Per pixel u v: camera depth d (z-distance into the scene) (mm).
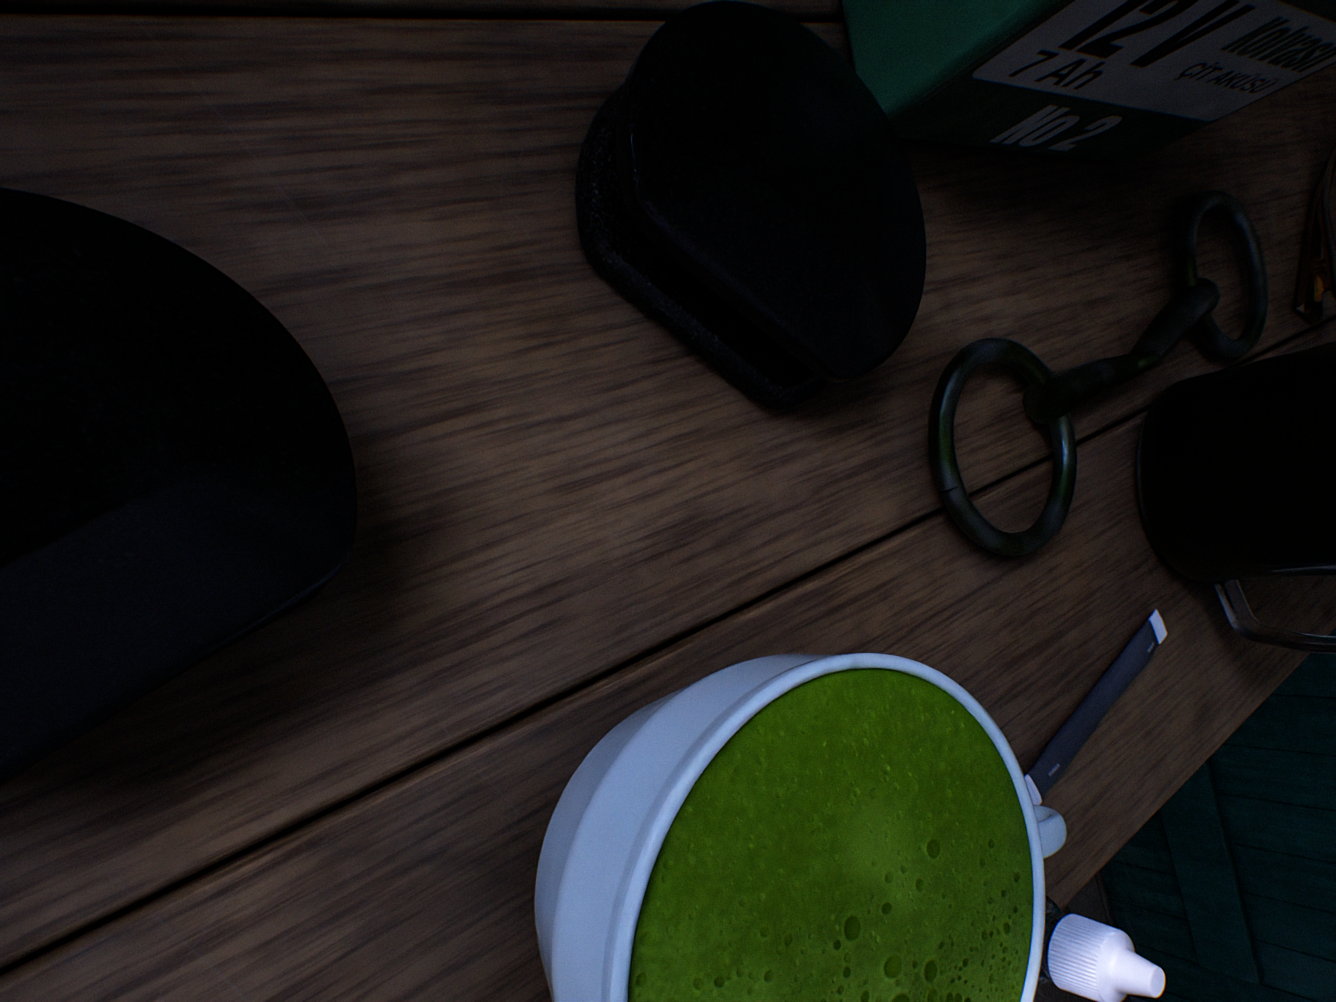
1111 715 315
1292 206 423
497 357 185
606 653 197
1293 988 1507
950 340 271
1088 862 303
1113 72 241
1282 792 1390
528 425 188
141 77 149
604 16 206
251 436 127
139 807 145
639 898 124
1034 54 219
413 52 177
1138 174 341
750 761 138
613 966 122
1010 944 173
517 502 186
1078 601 306
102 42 146
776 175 185
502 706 182
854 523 244
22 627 110
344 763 164
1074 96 252
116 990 142
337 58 168
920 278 217
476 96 184
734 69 181
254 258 158
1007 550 267
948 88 228
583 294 197
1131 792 320
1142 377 336
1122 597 322
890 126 213
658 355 208
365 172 170
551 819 173
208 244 154
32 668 111
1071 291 311
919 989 157
